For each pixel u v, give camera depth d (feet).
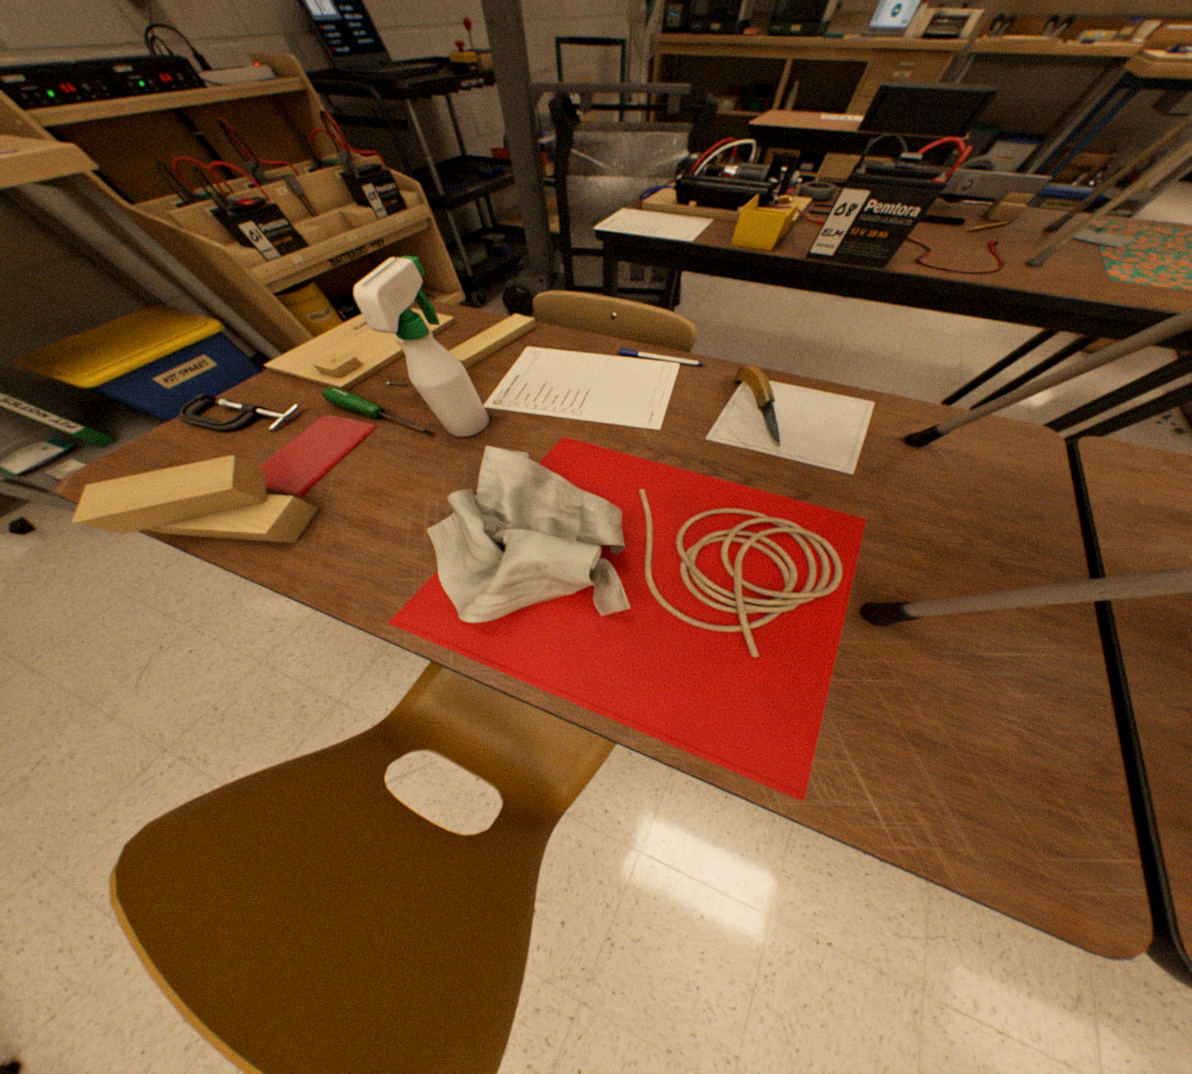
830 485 1.406
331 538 1.269
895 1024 2.067
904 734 0.935
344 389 1.720
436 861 1.140
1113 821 0.837
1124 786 0.874
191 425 1.598
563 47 7.083
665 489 1.389
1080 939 0.733
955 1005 2.105
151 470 1.448
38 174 2.440
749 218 2.542
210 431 1.577
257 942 0.782
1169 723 0.949
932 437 1.446
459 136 5.931
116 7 3.194
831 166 9.897
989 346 6.011
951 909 2.326
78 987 2.142
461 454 1.499
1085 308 2.300
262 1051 0.640
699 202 3.011
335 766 1.309
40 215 3.266
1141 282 2.382
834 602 1.132
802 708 0.965
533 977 2.165
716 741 0.922
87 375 3.257
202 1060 1.996
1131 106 8.366
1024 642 1.067
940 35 7.916
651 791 2.668
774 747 0.915
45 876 2.410
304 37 4.206
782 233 2.729
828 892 2.369
